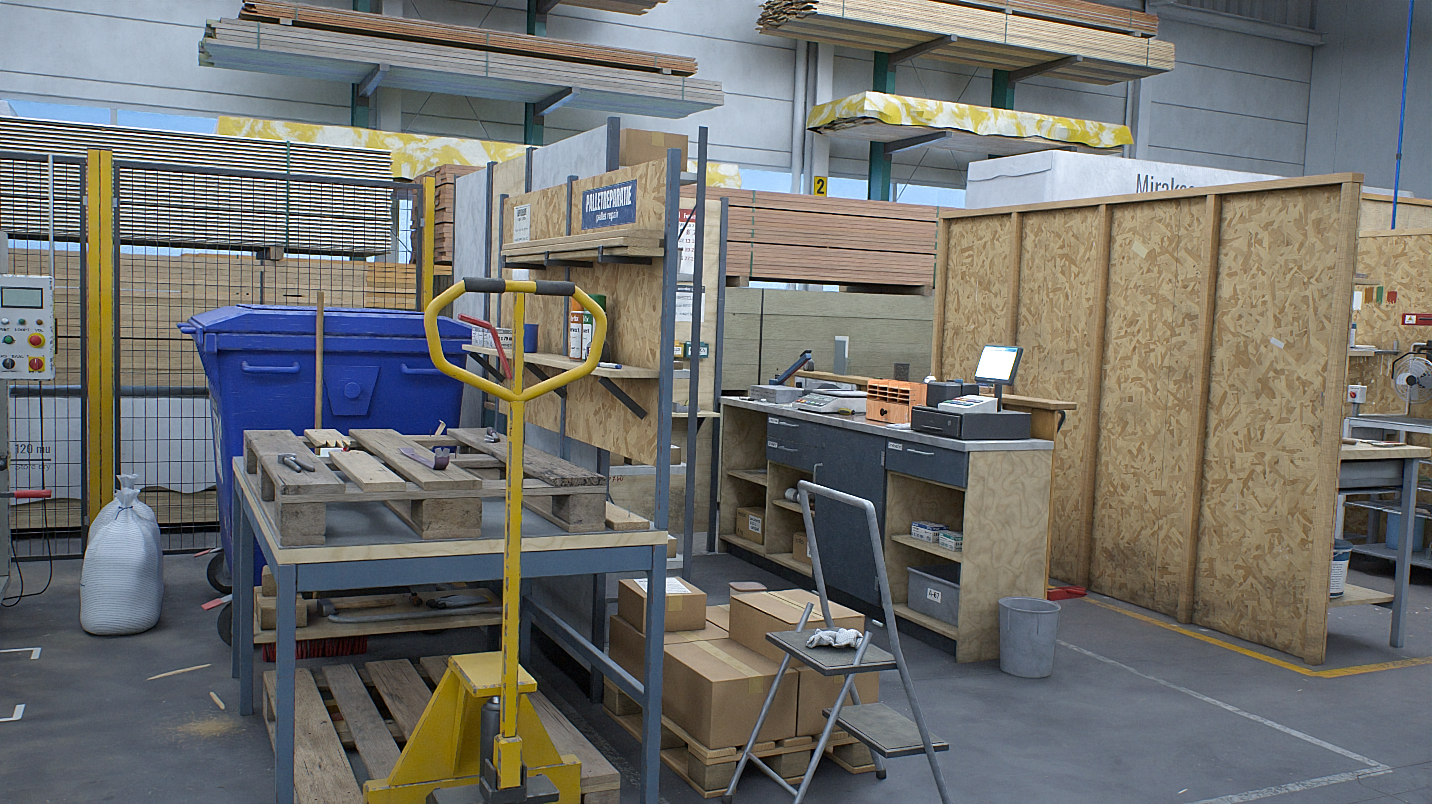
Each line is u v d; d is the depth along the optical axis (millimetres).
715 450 6793
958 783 3574
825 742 3083
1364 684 4746
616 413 3462
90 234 5354
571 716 4029
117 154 6505
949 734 3993
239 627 4285
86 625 4895
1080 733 4052
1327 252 4976
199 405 6763
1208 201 5472
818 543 5784
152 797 3261
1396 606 5332
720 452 8219
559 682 4388
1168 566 5752
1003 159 9701
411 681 3883
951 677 4631
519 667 2856
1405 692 4660
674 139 4192
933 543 5143
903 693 4411
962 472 4761
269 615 3989
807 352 6476
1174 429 5718
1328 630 5589
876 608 5450
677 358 6656
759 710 3454
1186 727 4153
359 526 3049
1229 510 5427
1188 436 5641
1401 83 16507
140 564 4755
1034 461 4893
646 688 3206
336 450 4203
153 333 6653
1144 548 5890
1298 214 5101
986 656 4877
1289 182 5081
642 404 3279
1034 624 4634
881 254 8585
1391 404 7346
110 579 5047
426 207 5972
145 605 4782
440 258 7319
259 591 4194
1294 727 4197
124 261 6555
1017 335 6751
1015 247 6701
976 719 4154
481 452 4026
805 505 3398
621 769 3583
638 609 3876
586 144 4228
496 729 2758
